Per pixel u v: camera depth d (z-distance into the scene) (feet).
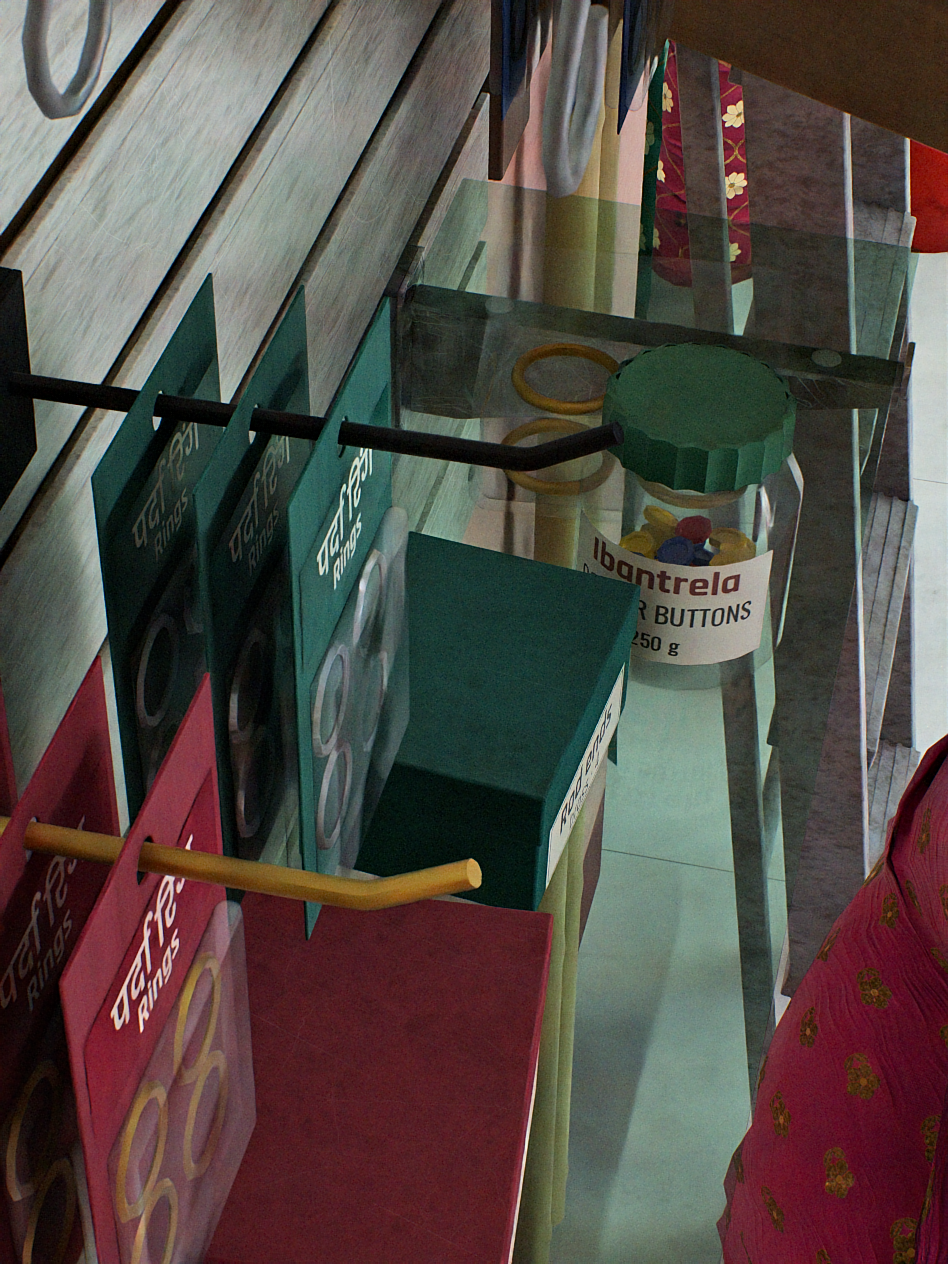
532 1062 2.139
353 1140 2.069
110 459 1.886
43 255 2.063
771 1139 4.171
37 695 2.219
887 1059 4.037
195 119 2.394
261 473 2.005
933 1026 4.005
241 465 1.949
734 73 4.590
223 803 2.050
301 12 2.689
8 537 2.192
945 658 8.186
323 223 2.917
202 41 2.377
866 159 5.634
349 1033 2.152
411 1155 2.060
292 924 2.242
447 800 2.457
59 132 2.054
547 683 2.537
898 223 5.658
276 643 2.135
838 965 4.154
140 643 2.038
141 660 2.035
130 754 2.047
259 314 2.716
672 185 9.243
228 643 1.991
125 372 2.329
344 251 3.034
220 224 2.526
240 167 2.602
